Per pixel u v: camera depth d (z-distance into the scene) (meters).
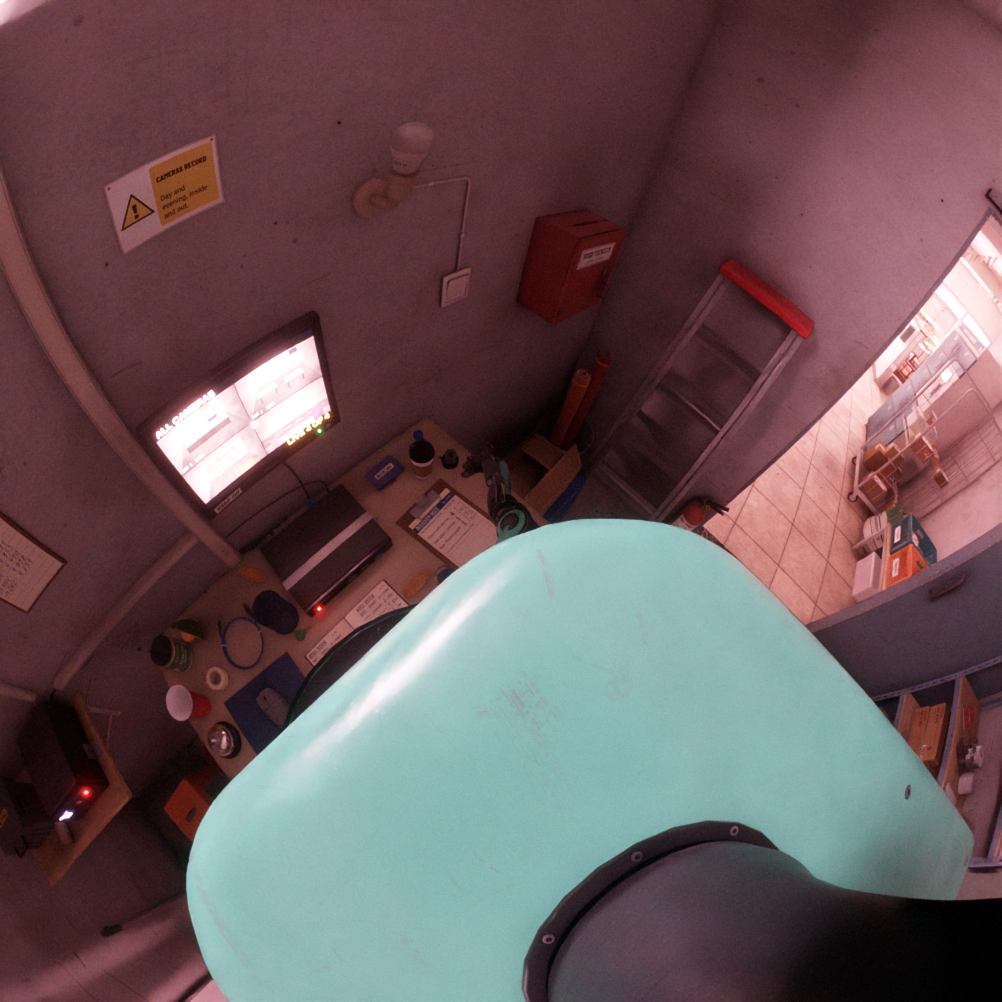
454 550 0.974
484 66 0.386
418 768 0.061
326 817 0.052
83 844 0.241
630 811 0.063
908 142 0.376
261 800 0.051
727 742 0.073
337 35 0.204
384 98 0.347
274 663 0.745
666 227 1.154
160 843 0.729
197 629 0.676
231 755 0.605
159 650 0.620
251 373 0.497
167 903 0.457
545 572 0.085
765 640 0.087
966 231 0.413
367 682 0.069
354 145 0.390
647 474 2.035
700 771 0.069
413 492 1.029
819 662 0.088
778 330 1.131
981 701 0.951
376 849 0.051
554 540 0.090
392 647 0.075
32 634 0.298
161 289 0.320
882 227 0.636
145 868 0.534
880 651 1.443
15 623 0.252
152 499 0.511
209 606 0.758
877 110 0.373
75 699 0.430
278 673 0.737
